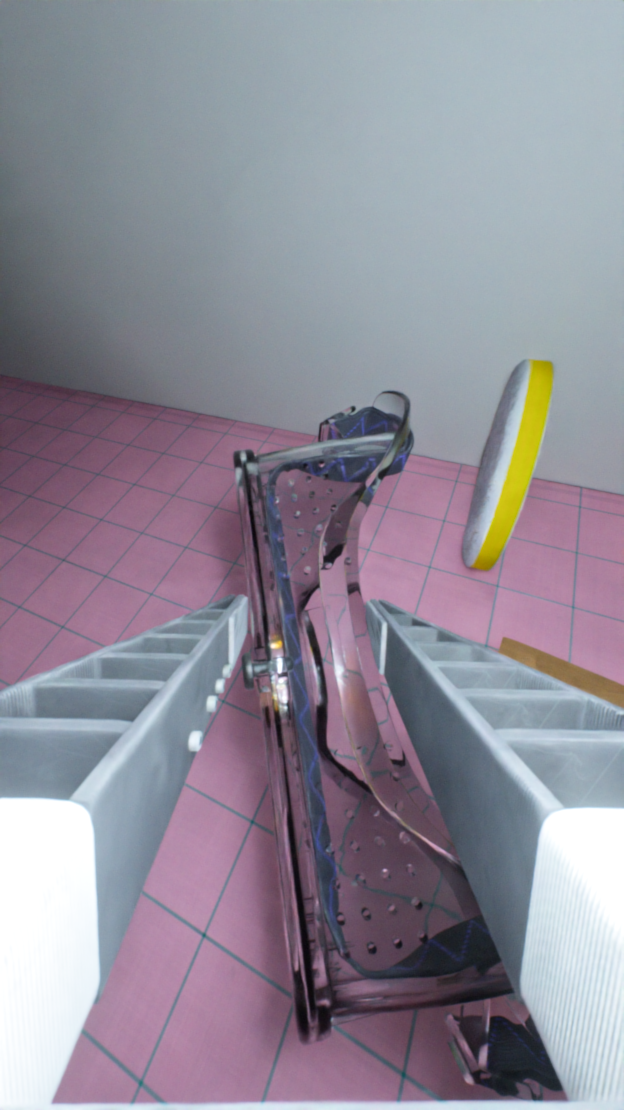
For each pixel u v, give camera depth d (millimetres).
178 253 351
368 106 233
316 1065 181
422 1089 174
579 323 273
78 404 551
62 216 369
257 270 334
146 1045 189
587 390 303
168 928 214
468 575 325
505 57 200
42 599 355
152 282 384
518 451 218
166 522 397
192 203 314
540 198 234
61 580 366
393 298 308
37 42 273
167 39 246
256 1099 177
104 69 270
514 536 344
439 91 217
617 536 333
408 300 305
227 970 202
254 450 451
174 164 298
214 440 469
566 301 266
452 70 210
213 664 69
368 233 282
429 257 278
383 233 278
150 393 514
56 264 414
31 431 522
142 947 210
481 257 266
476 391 339
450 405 358
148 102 274
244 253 328
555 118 208
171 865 230
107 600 347
